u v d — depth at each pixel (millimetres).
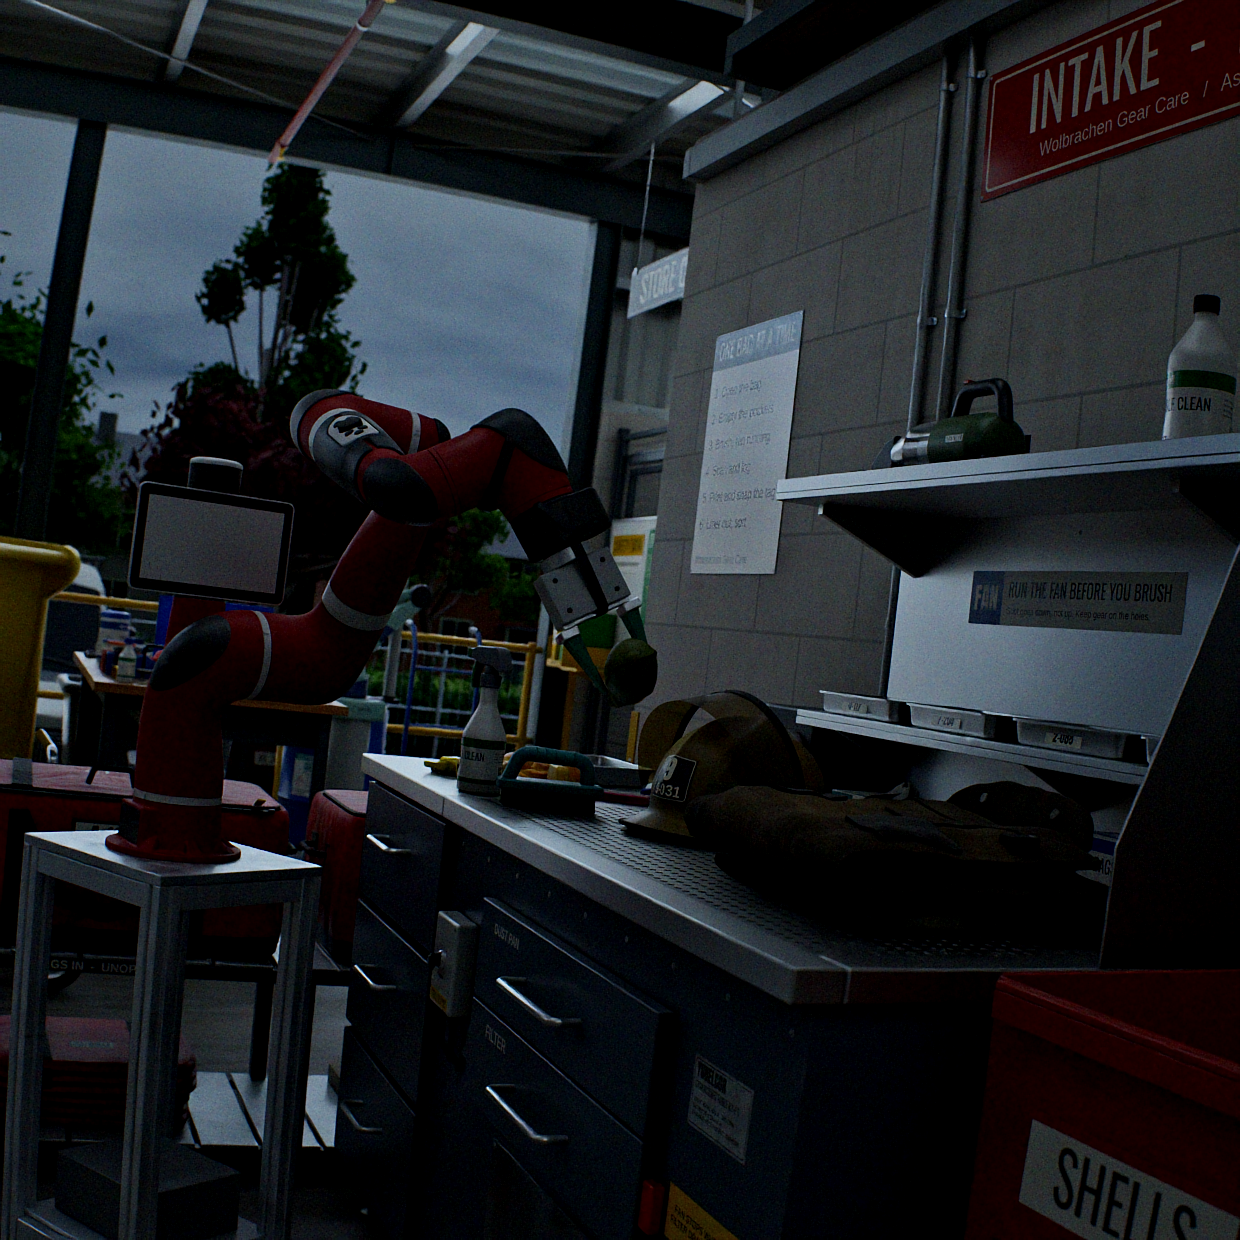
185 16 6405
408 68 7379
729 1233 1421
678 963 1598
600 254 8332
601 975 1729
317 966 2955
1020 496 2105
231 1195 2312
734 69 3307
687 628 3544
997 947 1522
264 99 8065
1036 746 2022
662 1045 1580
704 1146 1493
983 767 2364
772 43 3213
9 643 6180
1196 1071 1065
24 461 7136
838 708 2498
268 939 2930
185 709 2229
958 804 1903
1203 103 2097
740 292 3487
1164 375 2138
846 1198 1360
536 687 8264
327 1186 2963
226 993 4375
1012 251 2517
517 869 2093
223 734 4795
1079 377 2320
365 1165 2612
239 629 2229
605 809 2418
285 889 2297
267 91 7890
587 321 8315
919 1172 1390
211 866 2223
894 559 2582
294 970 2323
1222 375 1797
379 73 7547
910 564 2594
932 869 1605
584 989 1767
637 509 8118
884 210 2925
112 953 2811
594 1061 1716
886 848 1511
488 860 2209
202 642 2205
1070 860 1589
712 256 3655
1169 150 2165
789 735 2212
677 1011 1586
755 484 3302
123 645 5348
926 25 2740
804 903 1619
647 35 5827
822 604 2983
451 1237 2191
